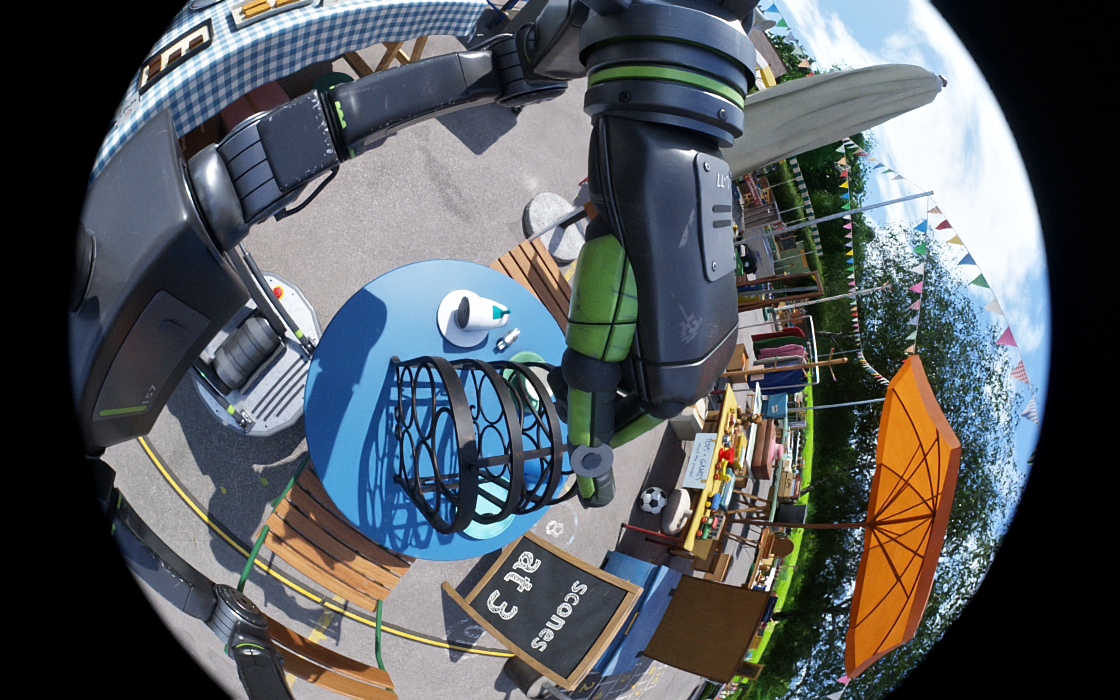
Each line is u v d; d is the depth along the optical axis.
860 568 1.192
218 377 0.426
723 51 0.051
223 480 0.511
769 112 0.748
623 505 1.927
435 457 0.295
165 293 0.084
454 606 1.002
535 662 0.624
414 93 0.205
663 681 2.089
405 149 1.236
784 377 2.753
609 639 0.667
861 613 0.734
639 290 0.085
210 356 0.463
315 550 0.448
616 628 0.699
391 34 0.624
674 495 2.321
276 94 0.654
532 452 0.277
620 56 0.063
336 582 0.450
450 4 0.659
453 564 1.076
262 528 0.367
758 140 0.827
